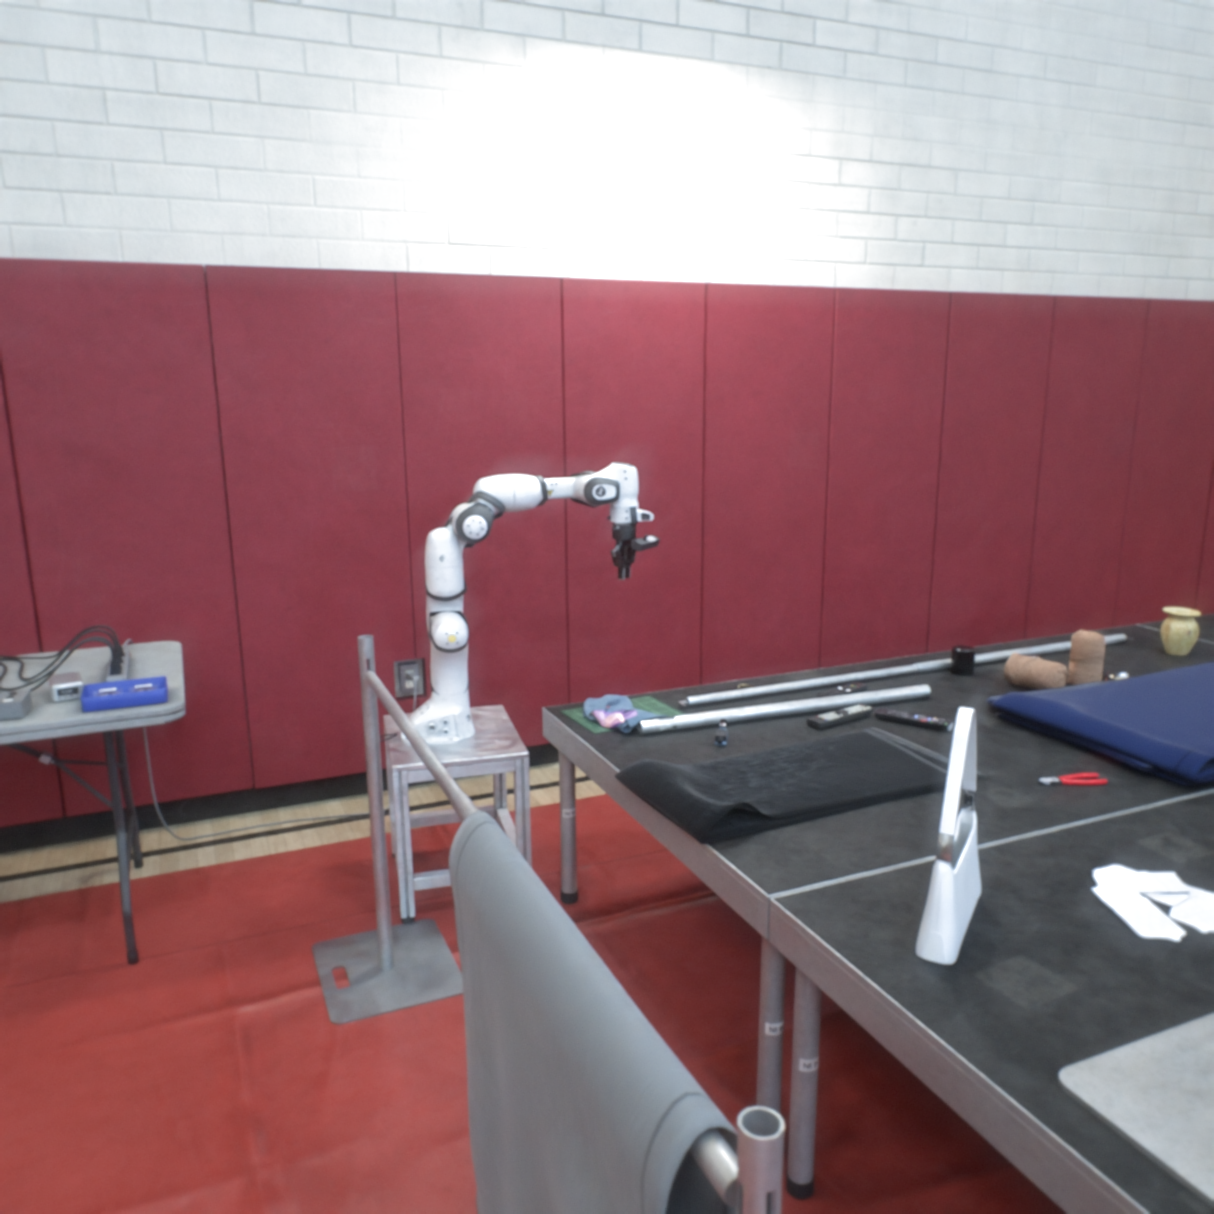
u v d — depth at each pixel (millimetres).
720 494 4124
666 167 3806
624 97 3687
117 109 3074
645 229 3824
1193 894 1796
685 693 3030
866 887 1849
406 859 2851
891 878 1881
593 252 3761
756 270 4045
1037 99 4415
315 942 2802
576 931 1252
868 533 4465
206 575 3398
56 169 3044
